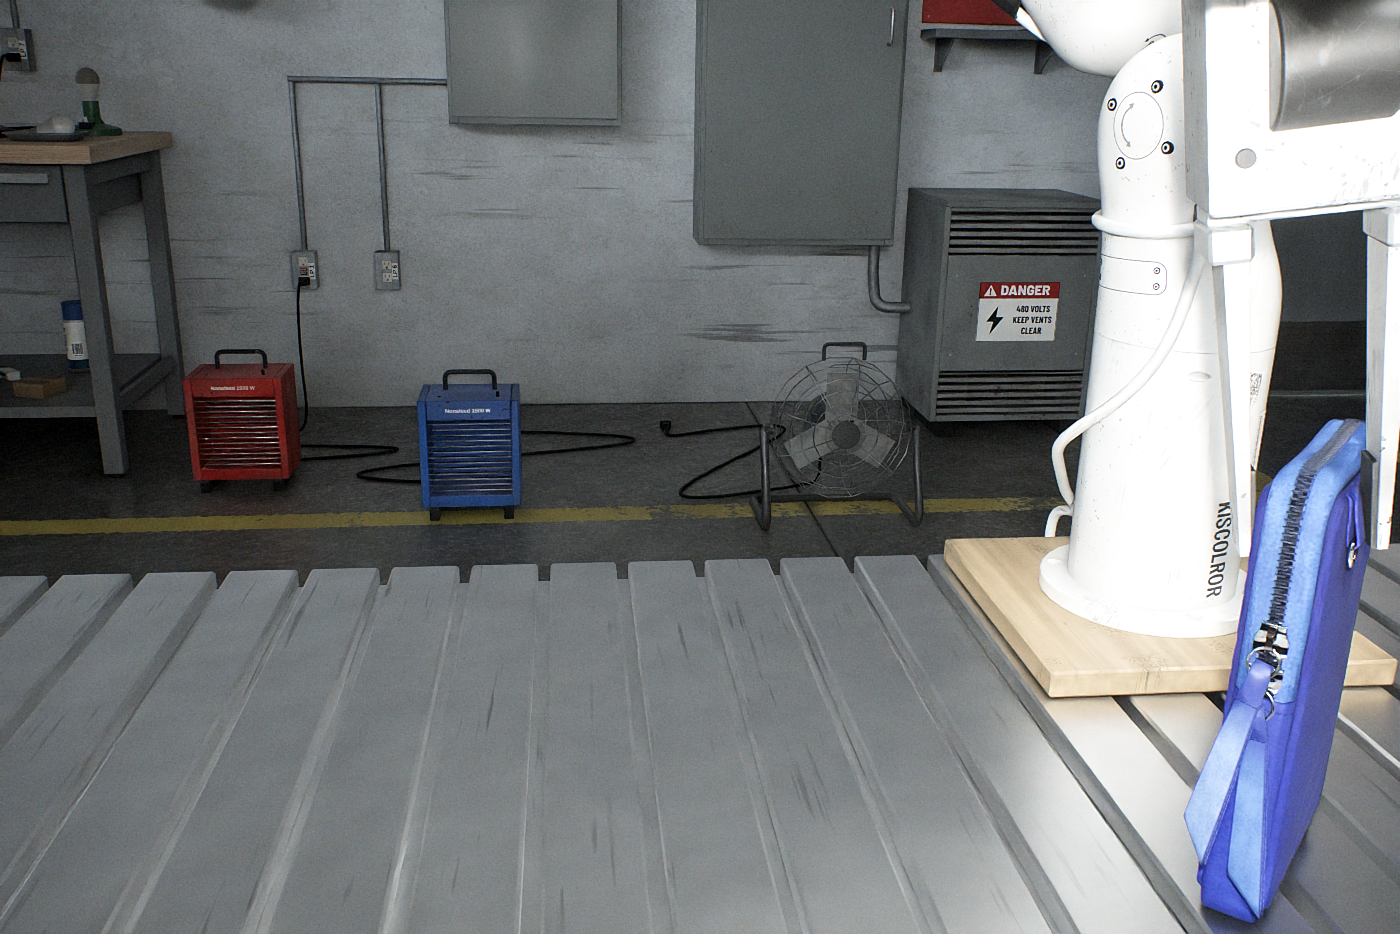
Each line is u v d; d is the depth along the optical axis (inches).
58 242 148.10
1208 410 25.68
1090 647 26.12
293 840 20.89
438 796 21.40
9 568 106.64
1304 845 20.55
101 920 18.14
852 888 19.22
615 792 21.63
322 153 148.81
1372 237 16.19
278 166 148.63
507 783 21.83
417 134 149.53
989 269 145.48
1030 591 28.89
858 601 29.65
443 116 149.27
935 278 146.77
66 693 24.58
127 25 141.89
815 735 23.63
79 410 127.32
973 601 29.79
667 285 159.04
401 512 121.94
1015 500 129.24
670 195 155.59
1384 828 21.07
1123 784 22.21
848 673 26.09
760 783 22.86
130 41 142.43
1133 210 25.33
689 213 156.58
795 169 149.40
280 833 20.35
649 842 21.05
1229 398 16.69
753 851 20.08
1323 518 16.33
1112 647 26.14
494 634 27.52
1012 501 128.92
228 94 145.48
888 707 24.73
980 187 160.32
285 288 153.09
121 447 129.14
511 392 120.56
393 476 132.49
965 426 156.04
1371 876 19.79
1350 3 13.91
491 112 143.86
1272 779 17.45
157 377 143.26
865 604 29.49
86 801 21.03
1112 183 25.77
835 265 161.04
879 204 152.01
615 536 116.92
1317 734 18.21
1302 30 13.94
